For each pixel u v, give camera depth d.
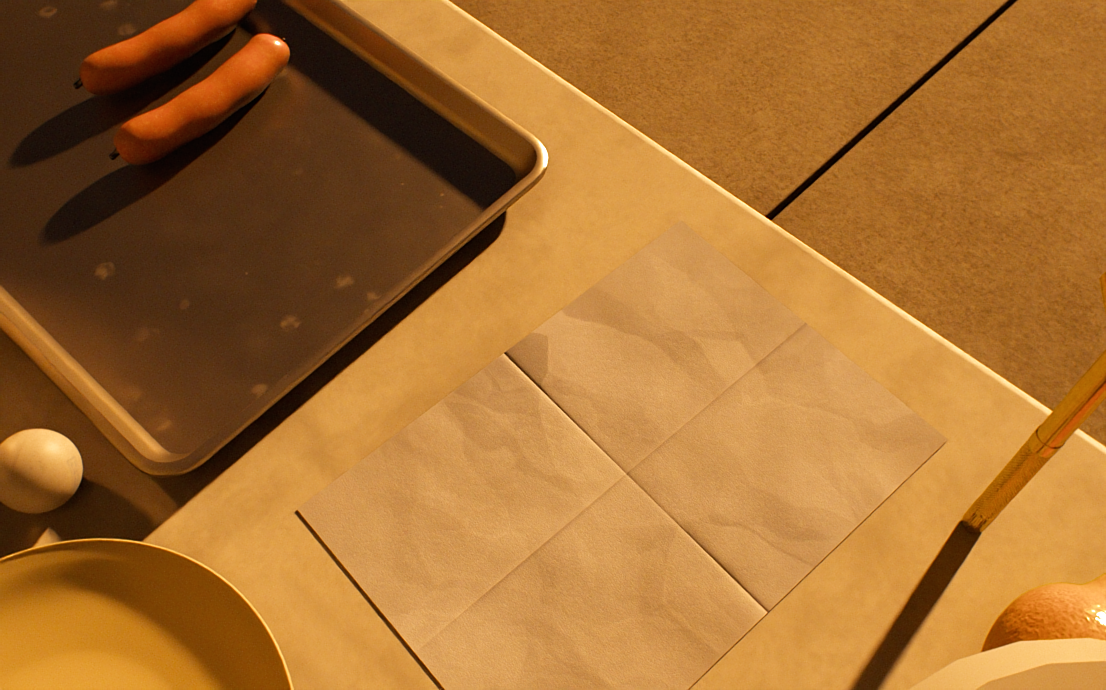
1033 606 0.417
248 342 0.536
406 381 0.525
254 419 0.498
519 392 0.521
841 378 0.523
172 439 0.508
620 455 0.503
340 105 0.619
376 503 0.491
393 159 0.597
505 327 0.541
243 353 0.533
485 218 0.554
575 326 0.540
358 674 0.452
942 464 0.500
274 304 0.548
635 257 0.562
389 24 0.655
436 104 0.616
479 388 0.522
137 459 0.485
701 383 0.523
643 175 0.592
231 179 0.591
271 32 0.650
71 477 0.475
